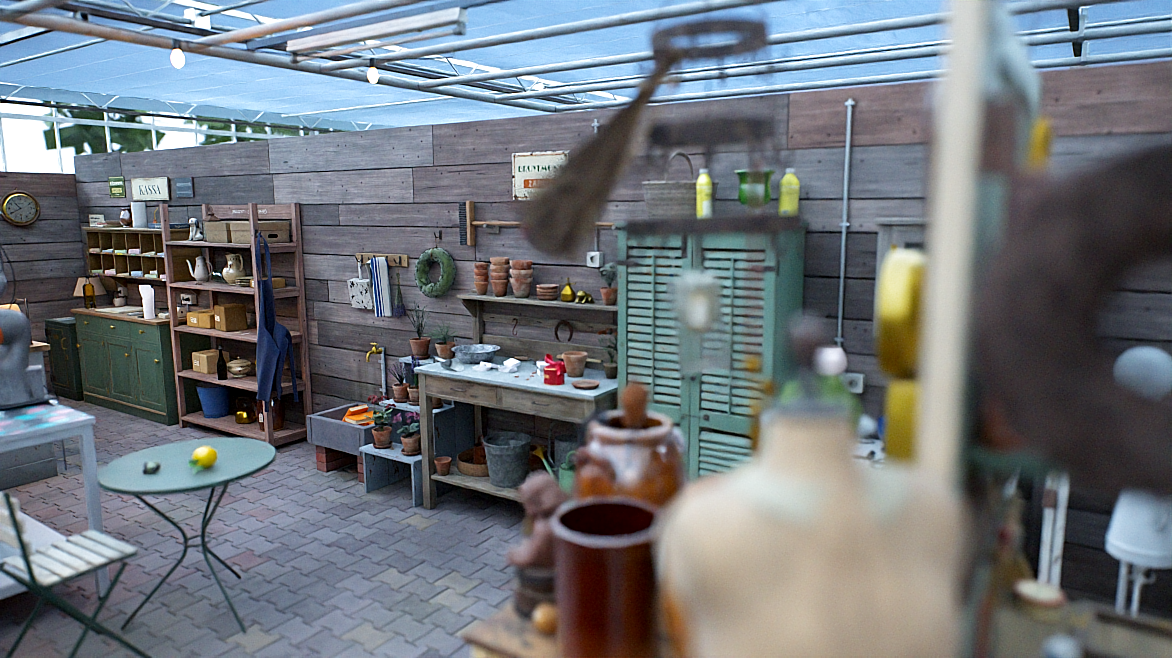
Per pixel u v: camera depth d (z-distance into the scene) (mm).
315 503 4757
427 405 4549
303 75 6452
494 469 4385
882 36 5069
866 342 3610
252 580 3778
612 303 4192
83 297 7841
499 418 4960
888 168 3456
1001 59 1109
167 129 8848
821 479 891
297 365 6070
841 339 3650
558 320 4563
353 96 7667
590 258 4353
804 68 4689
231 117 9394
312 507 4710
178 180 6635
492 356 4642
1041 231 841
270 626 3361
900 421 1773
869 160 3496
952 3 945
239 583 3755
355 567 3908
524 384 4084
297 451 5779
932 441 1026
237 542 4208
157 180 6810
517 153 4589
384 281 5265
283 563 3960
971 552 1296
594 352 4447
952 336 995
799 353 937
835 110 3551
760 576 846
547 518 2022
